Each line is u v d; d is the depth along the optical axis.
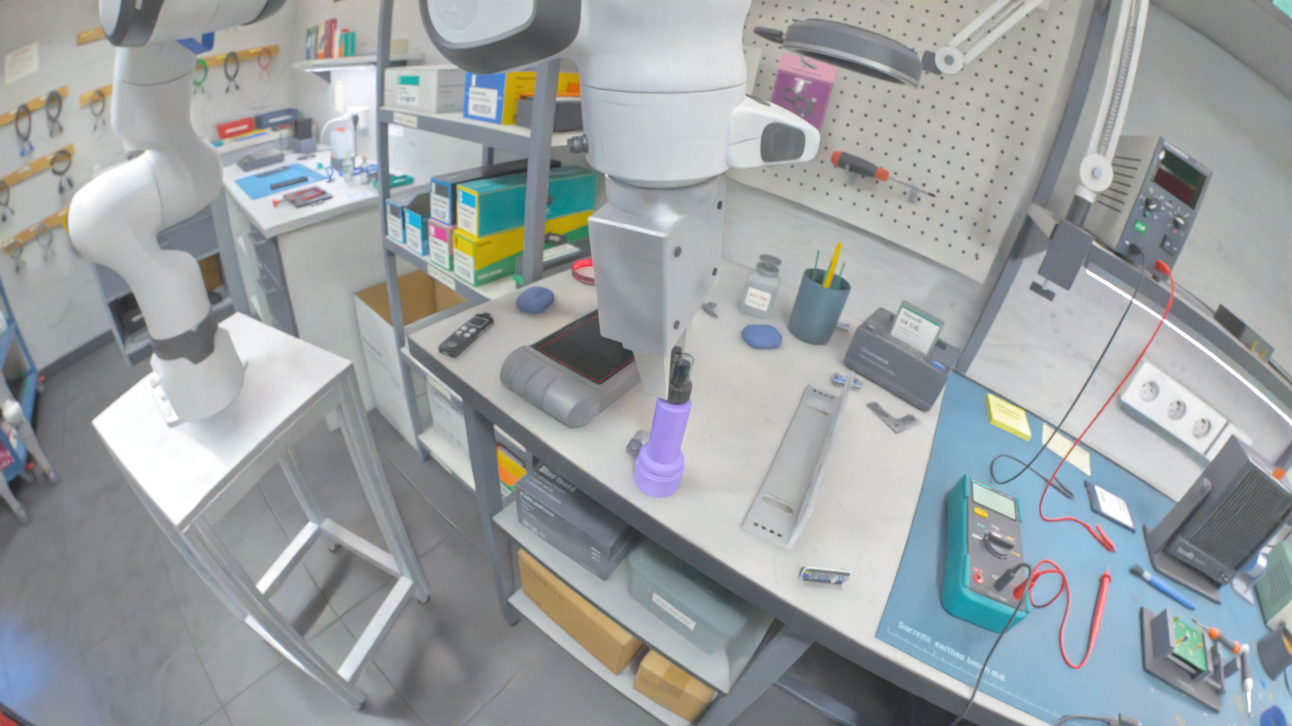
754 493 0.468
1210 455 0.506
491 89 0.675
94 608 0.616
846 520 0.458
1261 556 0.380
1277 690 0.234
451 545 1.275
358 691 0.861
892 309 0.822
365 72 1.413
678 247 0.259
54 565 0.596
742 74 0.207
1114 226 0.394
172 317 0.415
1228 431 0.473
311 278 1.192
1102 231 0.427
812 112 0.694
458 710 0.910
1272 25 0.154
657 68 0.186
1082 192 0.386
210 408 0.504
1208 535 0.385
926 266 0.755
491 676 1.003
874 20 0.596
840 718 0.949
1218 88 0.326
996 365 0.748
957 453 0.576
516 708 0.954
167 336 0.419
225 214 1.587
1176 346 0.530
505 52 0.188
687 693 0.792
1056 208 0.585
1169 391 0.534
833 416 0.581
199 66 1.297
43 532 0.632
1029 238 0.573
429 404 1.456
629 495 0.438
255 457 0.504
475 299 0.896
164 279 0.385
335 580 1.072
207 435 0.481
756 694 0.601
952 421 0.636
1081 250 0.395
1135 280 0.374
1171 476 0.594
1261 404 0.437
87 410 1.088
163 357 0.427
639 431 0.487
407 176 1.394
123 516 0.885
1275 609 0.325
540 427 0.485
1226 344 0.318
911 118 0.644
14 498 0.552
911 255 0.762
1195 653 0.290
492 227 0.858
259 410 0.547
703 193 0.251
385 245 1.042
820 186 0.781
